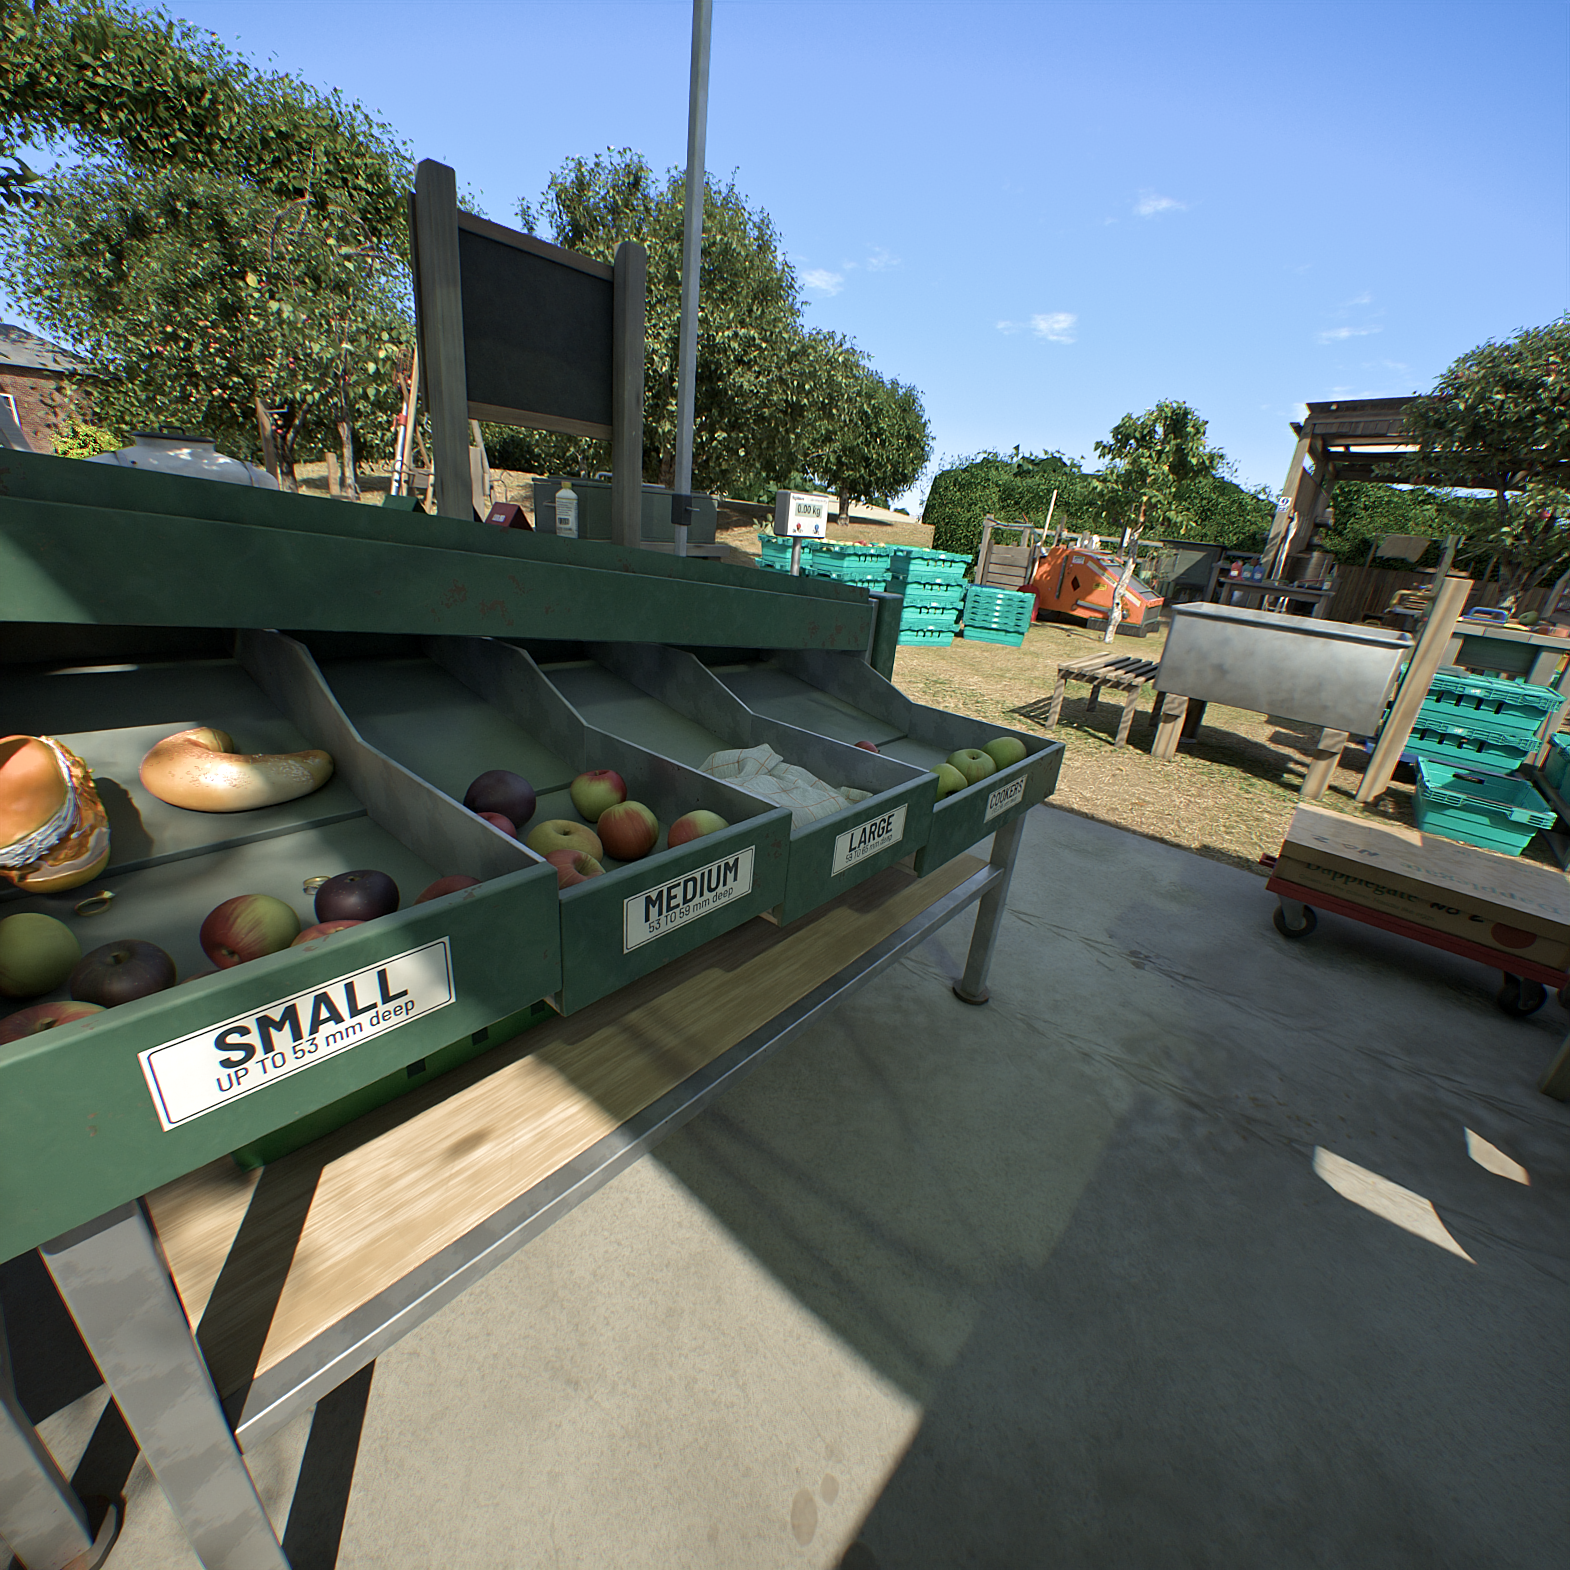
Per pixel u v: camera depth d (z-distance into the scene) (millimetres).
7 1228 300
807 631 1372
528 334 2013
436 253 1704
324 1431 722
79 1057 303
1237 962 1760
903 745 1476
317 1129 678
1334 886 1781
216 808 627
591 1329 845
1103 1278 963
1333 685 2923
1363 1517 728
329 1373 510
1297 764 3599
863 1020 1429
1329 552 13729
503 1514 677
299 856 611
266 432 4130
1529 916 1542
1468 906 1609
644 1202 1010
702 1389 797
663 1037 867
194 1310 531
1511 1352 902
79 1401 717
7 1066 284
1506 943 1584
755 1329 863
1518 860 2594
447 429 1853
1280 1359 878
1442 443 6286
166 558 620
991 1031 1432
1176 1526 712
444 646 1068
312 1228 602
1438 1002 1669
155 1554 618
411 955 415
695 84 1497
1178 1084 1335
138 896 531
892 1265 956
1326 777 3005
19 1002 417
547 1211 646
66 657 808
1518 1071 1450
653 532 2624
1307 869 1812
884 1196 1056
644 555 1037
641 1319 862
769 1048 878
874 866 854
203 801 619
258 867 587
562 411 2163
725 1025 898
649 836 701
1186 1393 834
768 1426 769
